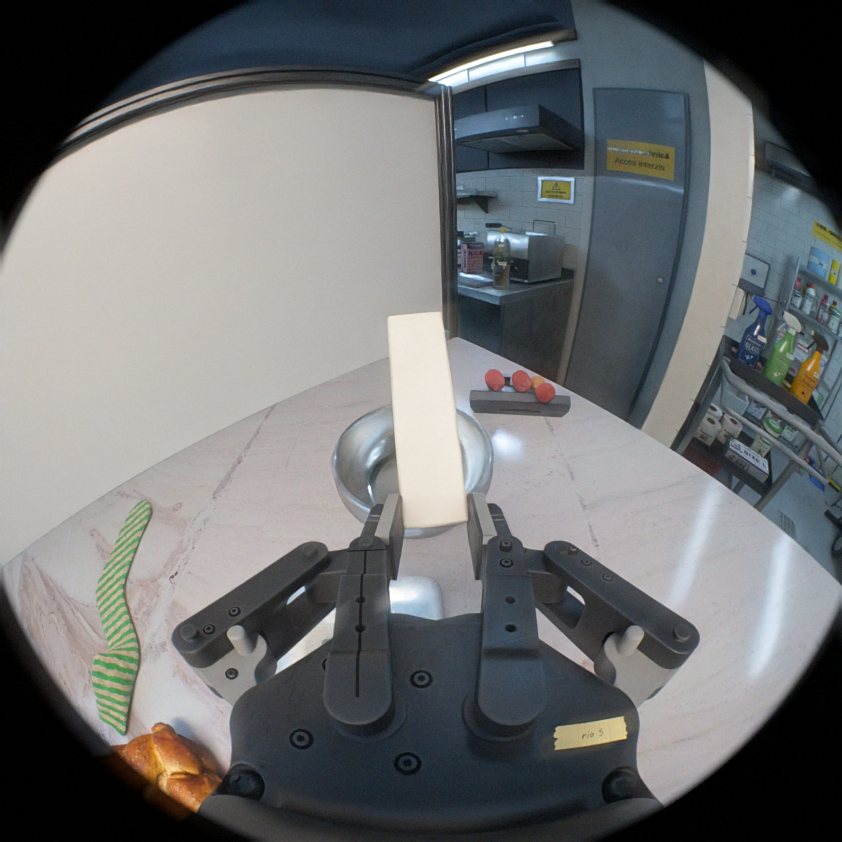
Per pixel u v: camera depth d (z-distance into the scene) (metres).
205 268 0.357
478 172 1.511
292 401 0.572
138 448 0.395
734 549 0.243
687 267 0.903
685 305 0.999
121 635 0.173
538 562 0.086
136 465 0.402
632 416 1.507
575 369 1.701
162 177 0.224
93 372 0.284
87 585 0.210
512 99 1.006
